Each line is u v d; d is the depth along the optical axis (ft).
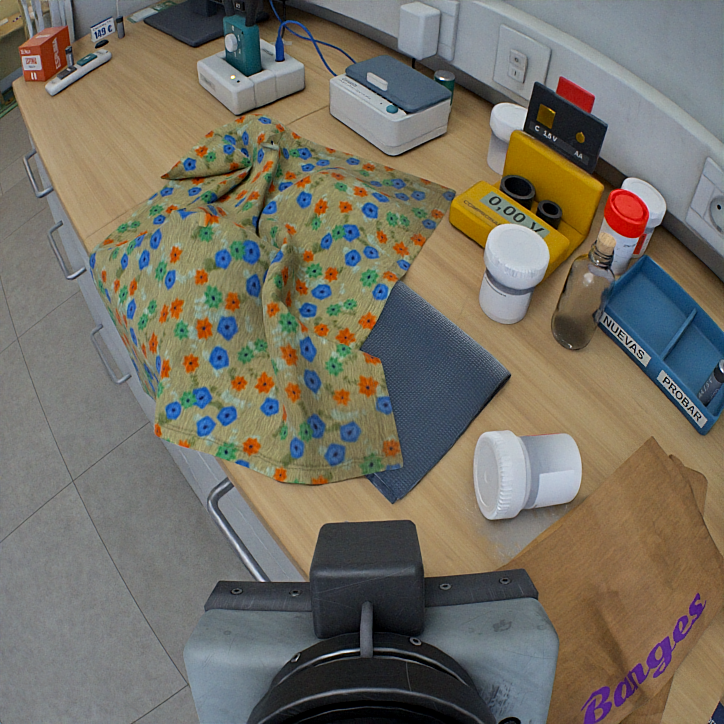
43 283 5.569
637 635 0.983
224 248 1.362
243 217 1.601
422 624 0.470
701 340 1.486
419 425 1.296
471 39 1.897
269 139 1.747
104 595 3.777
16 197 6.556
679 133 1.407
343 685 0.348
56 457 4.406
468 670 0.442
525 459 1.099
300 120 2.034
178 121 2.048
